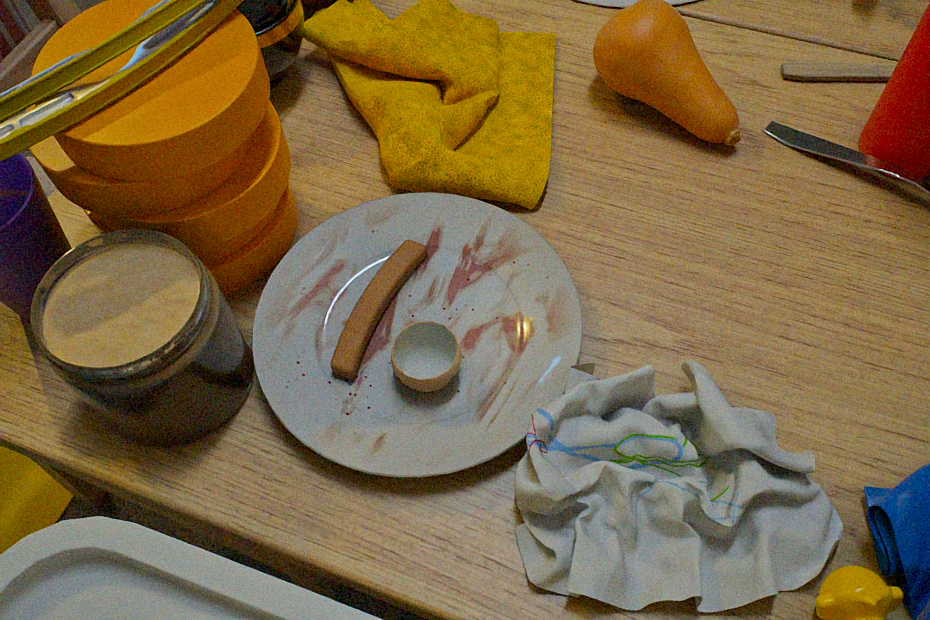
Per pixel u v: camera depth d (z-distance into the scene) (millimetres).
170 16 438
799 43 639
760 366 499
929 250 538
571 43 649
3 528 1224
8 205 510
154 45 446
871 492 449
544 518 451
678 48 565
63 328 434
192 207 470
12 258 466
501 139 594
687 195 568
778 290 526
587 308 524
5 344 526
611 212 563
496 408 478
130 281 447
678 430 459
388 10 676
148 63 436
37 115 423
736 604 420
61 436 492
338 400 487
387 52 601
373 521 458
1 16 888
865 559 439
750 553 430
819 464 467
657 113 608
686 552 430
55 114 417
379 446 466
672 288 530
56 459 486
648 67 567
